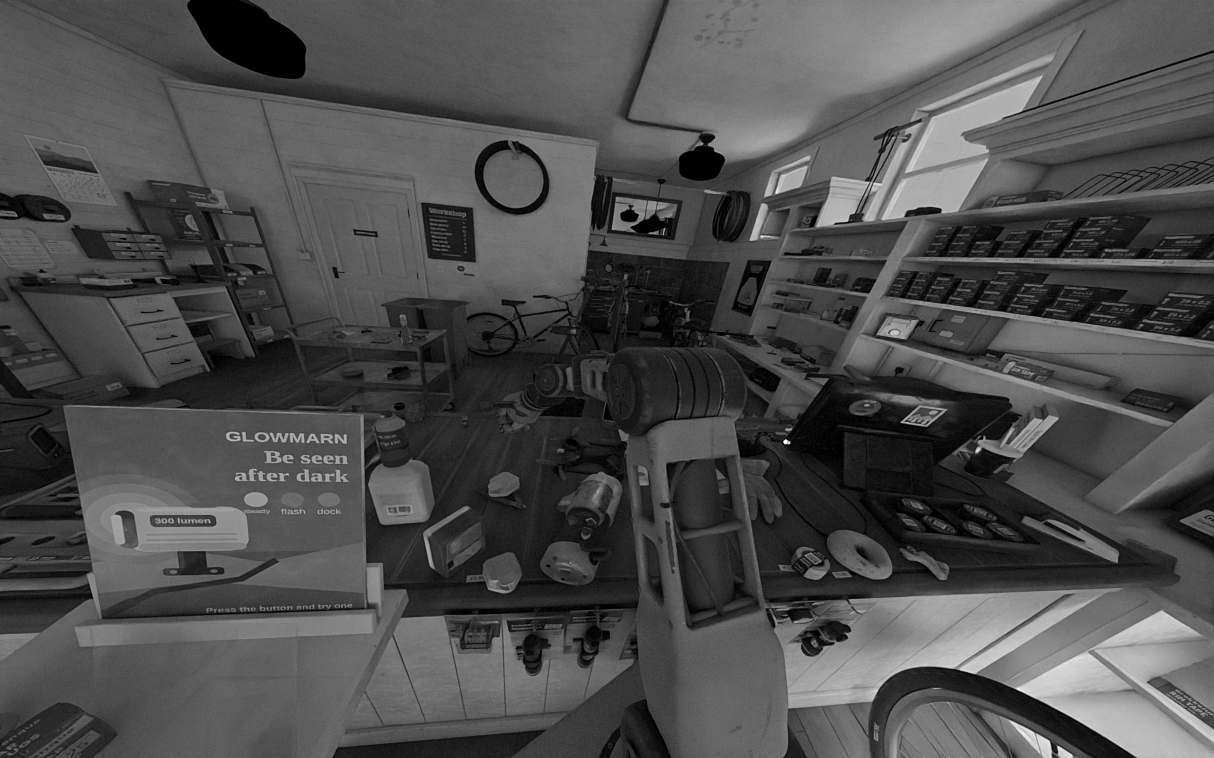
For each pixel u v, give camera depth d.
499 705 0.843
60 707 0.225
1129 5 1.250
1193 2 1.116
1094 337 1.255
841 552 0.667
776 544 0.705
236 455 0.280
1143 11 1.217
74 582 0.479
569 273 3.854
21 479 0.647
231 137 2.993
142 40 2.375
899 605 0.752
